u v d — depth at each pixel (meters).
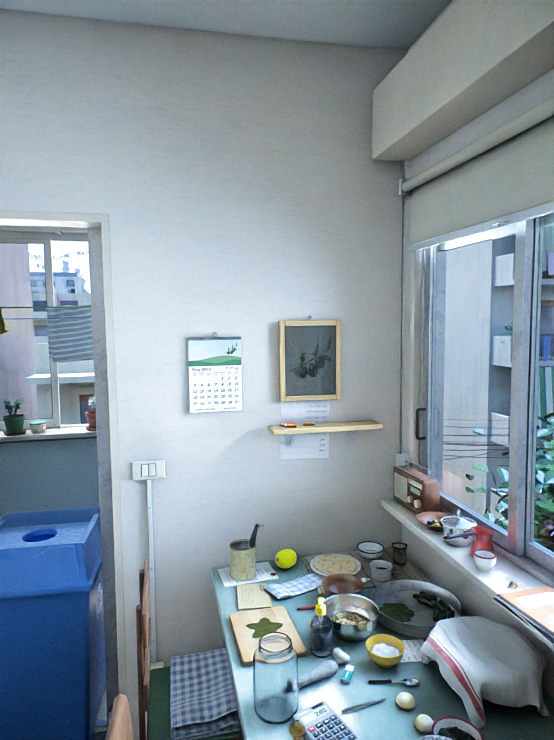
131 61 1.969
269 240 2.130
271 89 2.081
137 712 2.187
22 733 2.142
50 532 2.377
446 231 1.884
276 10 1.886
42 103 1.920
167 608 2.175
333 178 2.162
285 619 1.740
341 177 2.168
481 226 1.667
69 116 1.942
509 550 1.680
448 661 1.365
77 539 2.254
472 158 1.729
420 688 1.441
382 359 2.275
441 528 1.877
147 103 1.992
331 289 2.201
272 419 2.197
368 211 2.205
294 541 2.264
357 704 1.383
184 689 1.851
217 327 2.117
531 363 1.600
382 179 2.205
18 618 2.094
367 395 2.275
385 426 2.305
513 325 1.623
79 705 2.163
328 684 1.458
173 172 2.032
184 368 2.105
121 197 2.001
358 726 1.311
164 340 2.079
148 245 2.036
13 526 2.415
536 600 1.404
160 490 2.127
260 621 1.730
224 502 2.186
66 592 2.089
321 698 1.406
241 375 2.146
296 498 2.249
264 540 2.236
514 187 1.524
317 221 2.164
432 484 2.007
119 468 2.087
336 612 1.751
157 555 2.148
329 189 2.163
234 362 2.135
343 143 2.158
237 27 1.990
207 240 2.080
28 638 2.107
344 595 1.768
